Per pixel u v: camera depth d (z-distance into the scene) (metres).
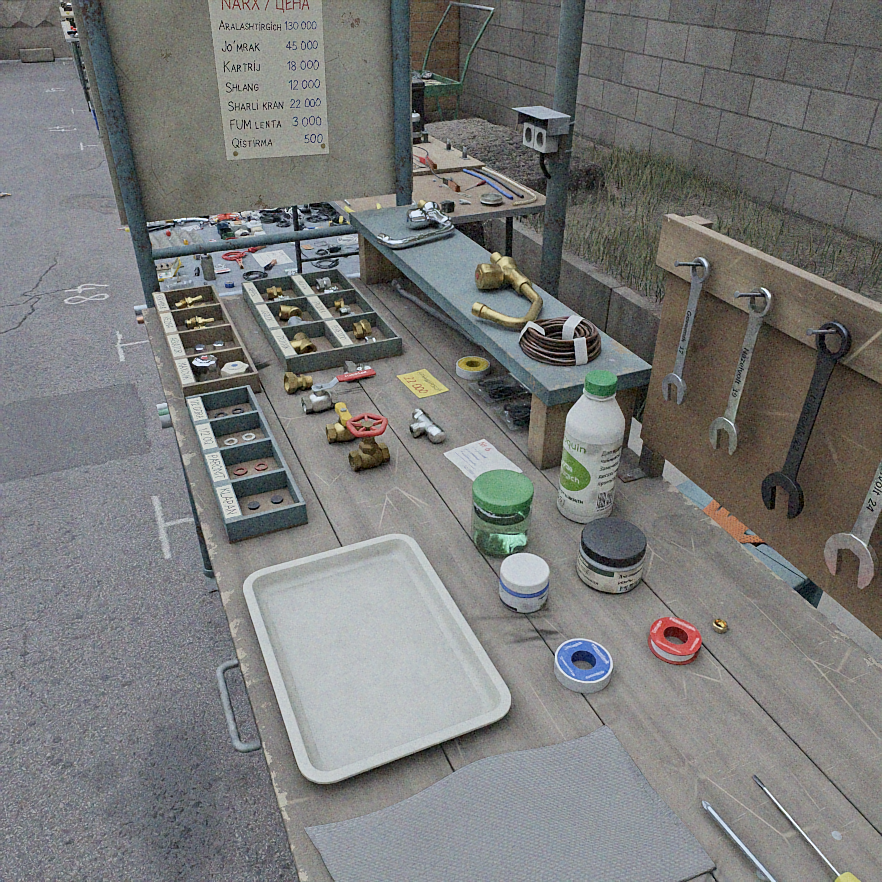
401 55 1.532
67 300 3.528
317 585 0.872
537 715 0.731
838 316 0.700
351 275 1.894
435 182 2.433
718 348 0.866
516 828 0.635
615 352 1.060
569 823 0.639
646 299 3.161
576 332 1.068
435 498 1.013
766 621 0.833
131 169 1.443
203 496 1.014
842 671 0.776
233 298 1.569
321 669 0.772
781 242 3.665
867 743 0.707
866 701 0.746
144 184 1.494
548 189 2.156
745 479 0.872
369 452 1.050
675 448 0.978
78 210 4.683
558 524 0.969
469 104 7.234
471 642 0.777
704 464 0.932
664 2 4.640
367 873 0.603
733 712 0.734
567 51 1.951
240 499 1.003
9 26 9.835
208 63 1.433
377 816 0.642
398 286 1.588
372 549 0.905
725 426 0.841
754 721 0.726
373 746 0.699
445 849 0.620
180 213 1.548
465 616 0.837
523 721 0.725
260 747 0.814
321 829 0.635
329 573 0.886
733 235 3.619
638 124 5.098
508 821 0.640
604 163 4.884
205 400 1.179
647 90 4.946
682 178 4.769
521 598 0.827
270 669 0.748
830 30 3.680
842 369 0.719
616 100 5.252
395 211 1.600
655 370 0.981
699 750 0.700
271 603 0.848
